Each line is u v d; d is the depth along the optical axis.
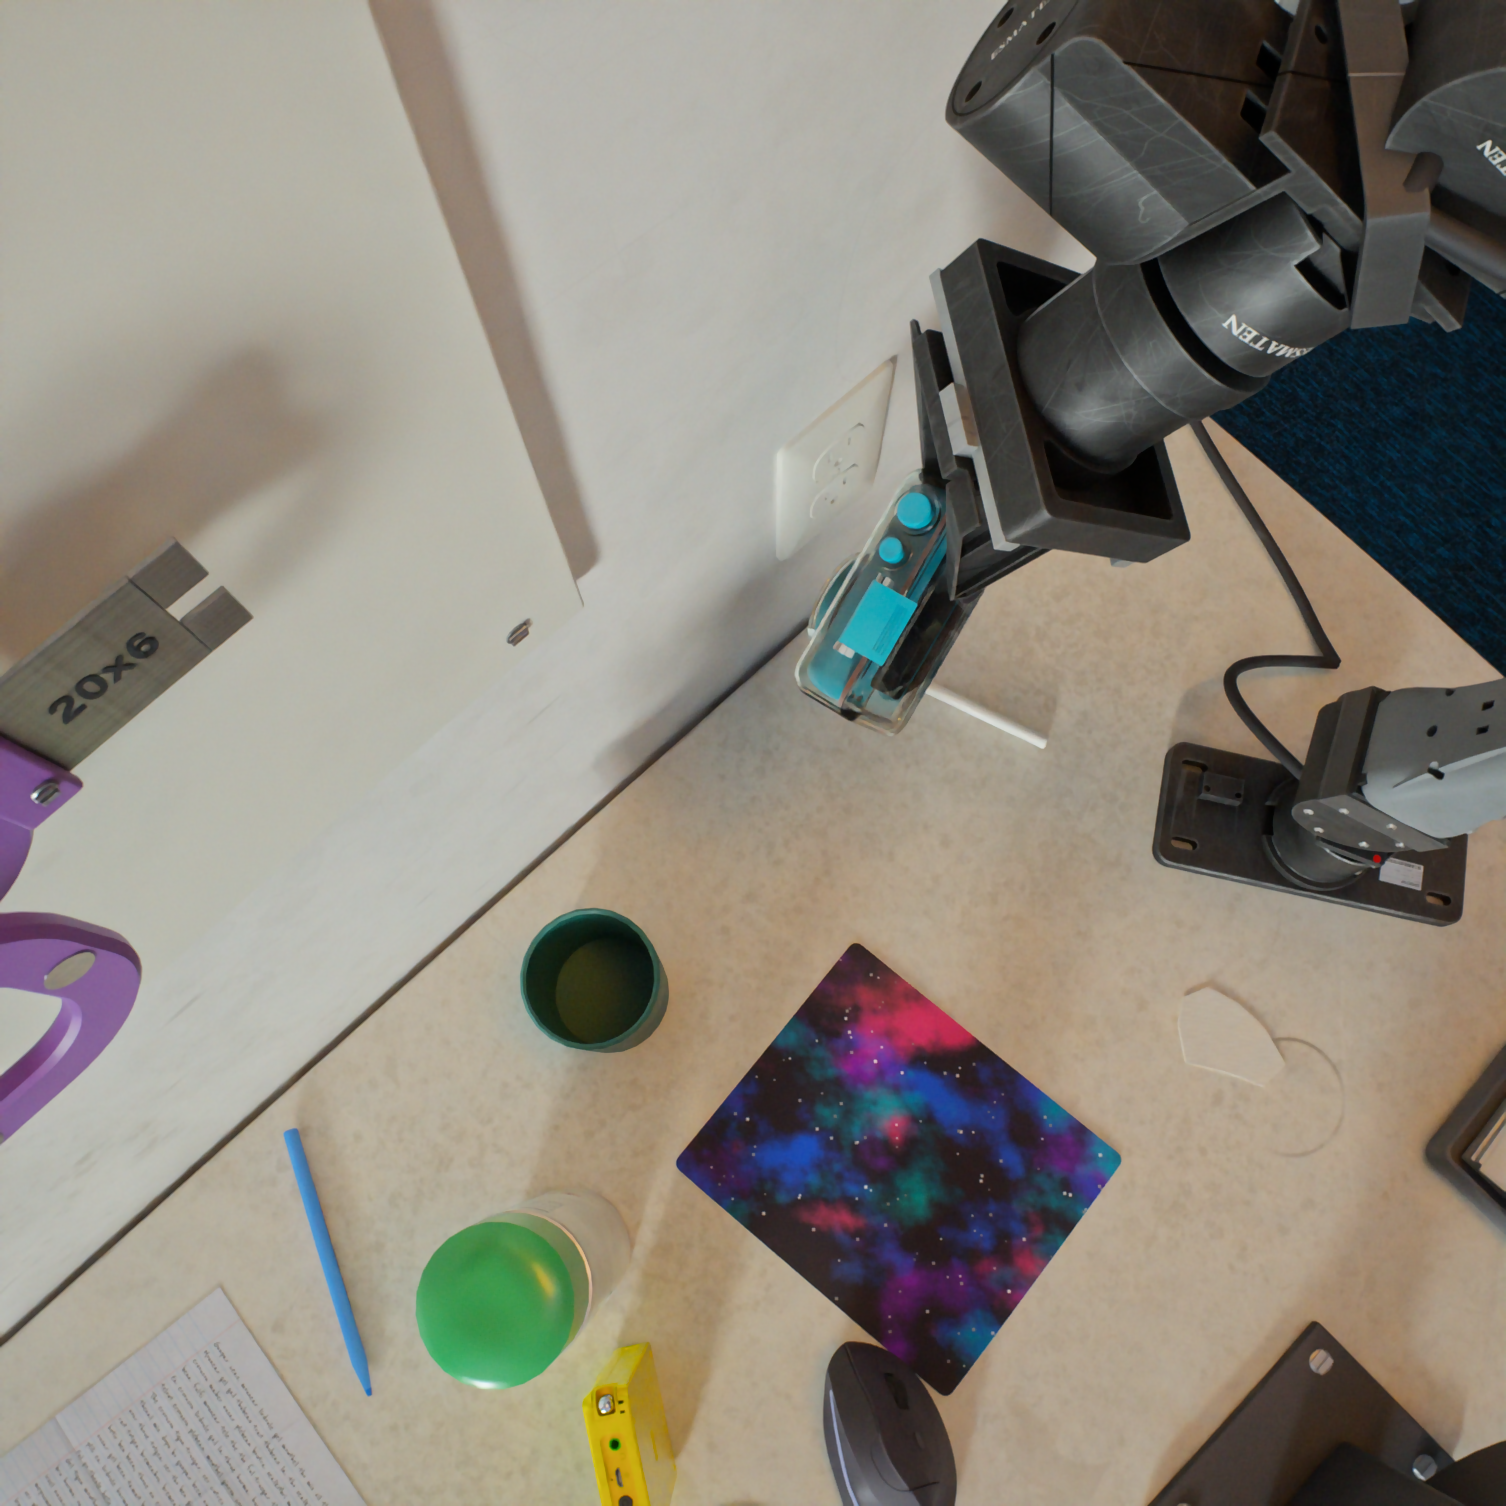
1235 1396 0.636
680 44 0.299
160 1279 0.661
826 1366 0.646
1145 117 0.278
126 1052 0.503
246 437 0.274
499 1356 0.468
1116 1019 0.698
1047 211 0.322
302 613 0.343
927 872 0.725
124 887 0.380
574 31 0.271
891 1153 0.677
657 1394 0.628
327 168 0.234
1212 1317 0.649
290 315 0.257
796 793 0.740
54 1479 0.628
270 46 0.205
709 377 0.445
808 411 0.535
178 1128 0.621
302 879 0.508
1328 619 0.768
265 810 0.413
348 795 0.452
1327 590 0.774
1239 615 0.770
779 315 0.448
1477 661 0.759
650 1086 0.691
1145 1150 0.676
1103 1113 0.683
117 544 0.268
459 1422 0.639
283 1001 0.598
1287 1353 0.638
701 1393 0.642
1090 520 0.375
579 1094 0.690
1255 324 0.325
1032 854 0.727
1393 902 0.704
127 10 0.181
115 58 0.186
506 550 0.404
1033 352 0.374
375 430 0.307
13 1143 0.484
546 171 0.300
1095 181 0.298
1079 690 0.757
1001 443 0.379
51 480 0.241
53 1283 0.655
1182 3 0.278
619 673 0.605
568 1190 0.655
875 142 0.404
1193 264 0.326
